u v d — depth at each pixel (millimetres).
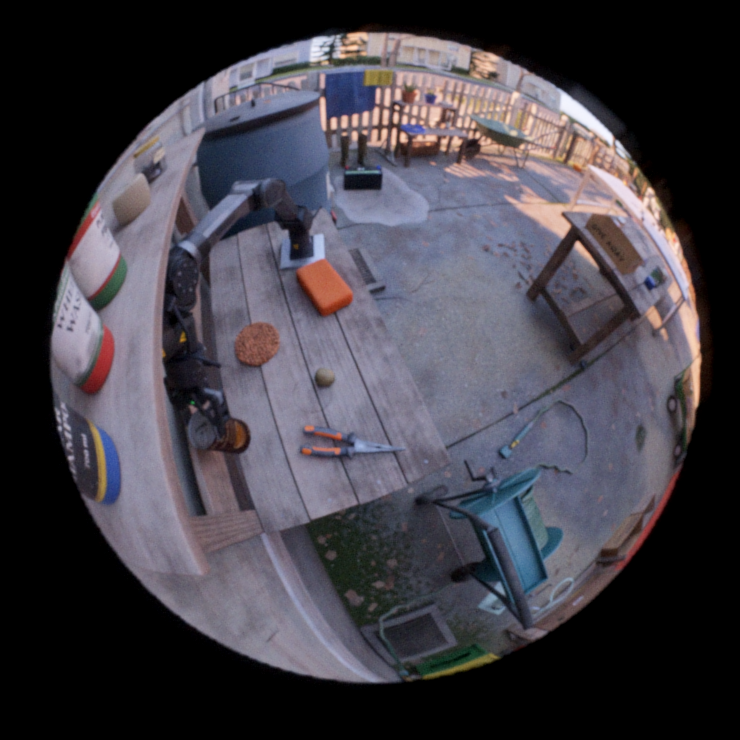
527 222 2381
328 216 968
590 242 1143
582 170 3701
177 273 294
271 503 570
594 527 1217
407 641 921
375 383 707
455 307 1851
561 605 892
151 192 319
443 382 1623
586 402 1604
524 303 1914
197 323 713
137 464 155
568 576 1070
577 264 2197
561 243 1442
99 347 163
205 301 1040
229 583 407
